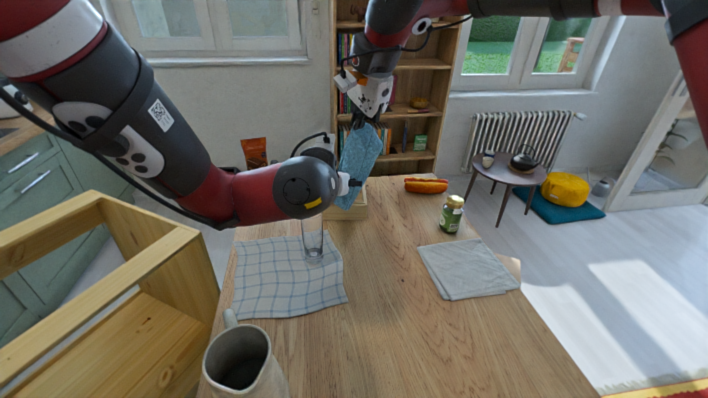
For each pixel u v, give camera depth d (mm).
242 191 440
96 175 1997
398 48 572
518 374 568
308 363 579
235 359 473
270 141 2440
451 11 583
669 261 2071
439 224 911
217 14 2003
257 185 439
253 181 443
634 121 2855
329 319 658
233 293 710
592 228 2354
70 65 241
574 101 2646
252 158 976
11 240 973
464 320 660
